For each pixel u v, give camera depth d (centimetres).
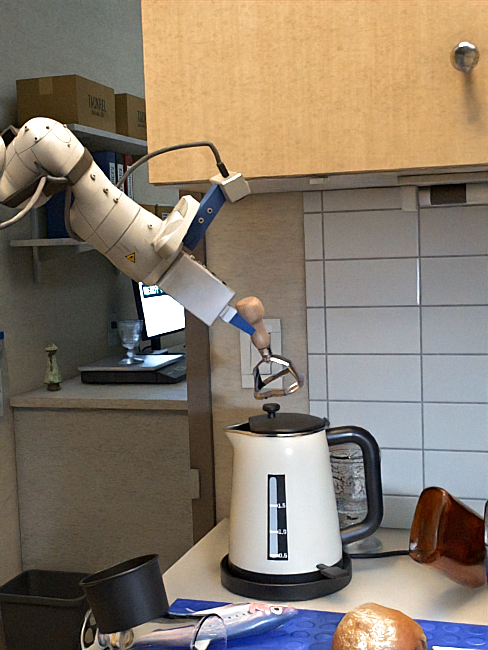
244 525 120.8
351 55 110.7
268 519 118.8
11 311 297.5
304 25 112.1
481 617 110.8
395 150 110.3
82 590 291.0
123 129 326.0
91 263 351.5
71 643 272.2
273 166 114.9
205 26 115.8
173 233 99.6
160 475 283.8
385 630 95.1
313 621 110.4
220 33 115.3
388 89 109.8
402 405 143.6
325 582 118.7
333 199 143.7
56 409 292.5
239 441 122.2
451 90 107.7
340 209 143.5
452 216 138.6
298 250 147.0
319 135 112.8
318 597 118.8
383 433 144.9
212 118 116.7
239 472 122.1
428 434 142.8
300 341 148.4
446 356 140.8
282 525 118.4
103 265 361.3
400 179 118.3
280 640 105.4
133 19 390.2
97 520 292.0
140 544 288.2
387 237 141.8
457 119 107.8
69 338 334.5
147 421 283.4
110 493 289.6
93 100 298.8
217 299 104.5
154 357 335.2
